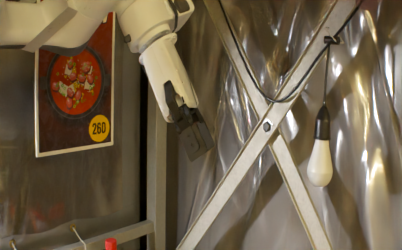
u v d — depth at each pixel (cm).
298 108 266.2
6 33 55.5
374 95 121.7
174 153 363.5
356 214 127.7
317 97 135.7
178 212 374.1
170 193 364.1
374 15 119.7
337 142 131.5
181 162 371.3
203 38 363.4
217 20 116.1
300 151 267.0
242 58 107.2
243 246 345.9
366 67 123.0
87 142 110.7
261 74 284.6
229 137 349.9
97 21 65.2
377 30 119.5
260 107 107.9
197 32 367.9
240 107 340.2
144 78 330.0
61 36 65.3
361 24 123.1
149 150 140.5
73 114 106.5
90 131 111.2
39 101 98.4
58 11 63.3
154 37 69.1
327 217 135.2
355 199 127.8
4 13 52.6
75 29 64.6
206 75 363.6
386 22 117.1
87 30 65.8
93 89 110.7
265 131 104.7
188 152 65.4
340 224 131.9
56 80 101.6
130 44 68.7
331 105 132.3
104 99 113.8
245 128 337.9
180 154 369.4
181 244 129.9
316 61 92.9
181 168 372.0
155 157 138.6
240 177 112.3
